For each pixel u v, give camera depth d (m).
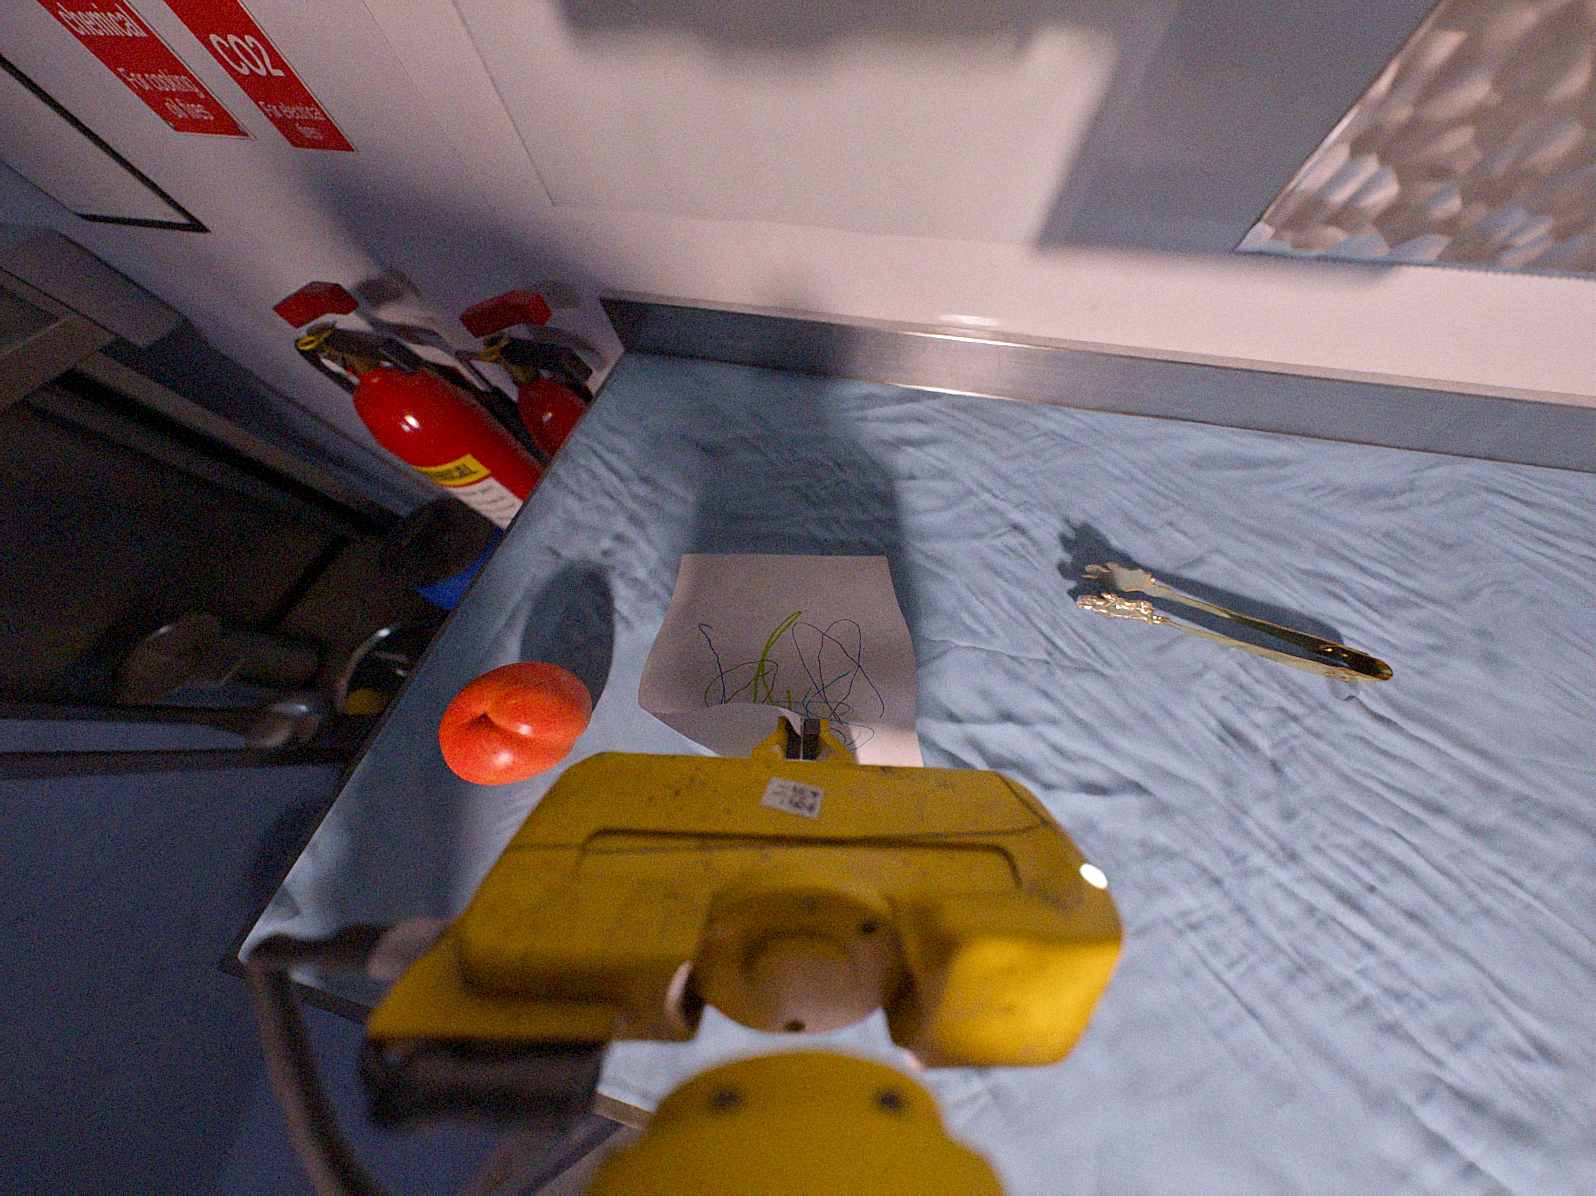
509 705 0.216
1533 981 0.211
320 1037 0.865
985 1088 0.199
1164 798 0.253
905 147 0.276
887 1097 0.054
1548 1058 0.199
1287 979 0.214
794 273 0.368
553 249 0.397
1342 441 0.381
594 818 0.115
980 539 0.341
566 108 0.297
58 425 0.788
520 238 0.394
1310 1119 0.192
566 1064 0.073
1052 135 0.257
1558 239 0.128
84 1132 0.811
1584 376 0.310
